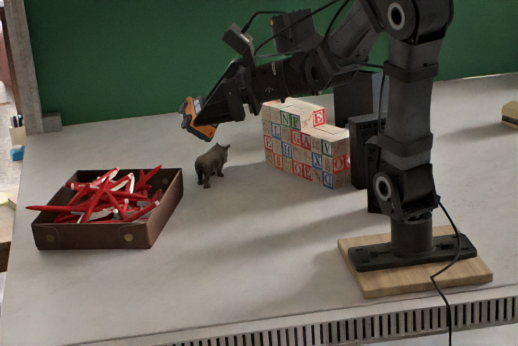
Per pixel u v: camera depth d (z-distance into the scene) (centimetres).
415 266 171.7
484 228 186.0
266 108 214.9
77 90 251.7
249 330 161.7
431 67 159.2
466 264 170.9
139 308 170.1
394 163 166.9
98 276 181.5
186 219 199.7
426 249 172.1
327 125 210.4
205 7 247.2
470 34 258.3
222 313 166.4
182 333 162.6
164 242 191.4
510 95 248.8
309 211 198.3
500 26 258.4
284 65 183.4
